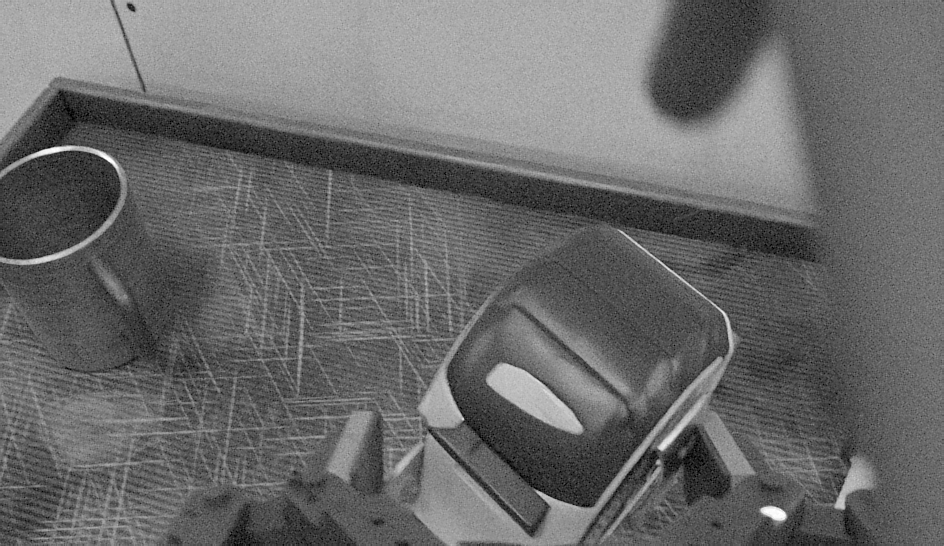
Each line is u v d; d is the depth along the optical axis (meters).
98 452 0.463
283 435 0.467
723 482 0.174
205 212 0.574
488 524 0.205
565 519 0.187
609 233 0.214
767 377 0.482
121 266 0.457
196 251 0.552
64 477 0.455
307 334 0.509
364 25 0.579
